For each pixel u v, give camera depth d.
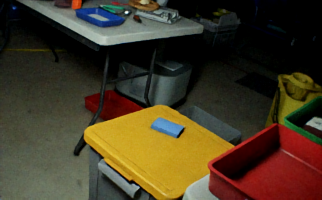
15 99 2.378
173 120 1.365
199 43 4.091
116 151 1.121
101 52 3.451
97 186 1.239
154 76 2.462
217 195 0.733
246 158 0.864
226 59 4.014
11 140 1.973
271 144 0.964
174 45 4.091
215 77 3.450
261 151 0.924
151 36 1.750
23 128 2.102
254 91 3.332
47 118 2.254
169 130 1.262
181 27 1.913
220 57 4.034
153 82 2.481
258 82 3.557
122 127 1.252
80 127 2.240
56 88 2.635
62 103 2.458
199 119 2.223
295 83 2.416
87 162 1.948
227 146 1.268
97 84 2.825
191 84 3.184
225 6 7.079
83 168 1.896
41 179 1.748
